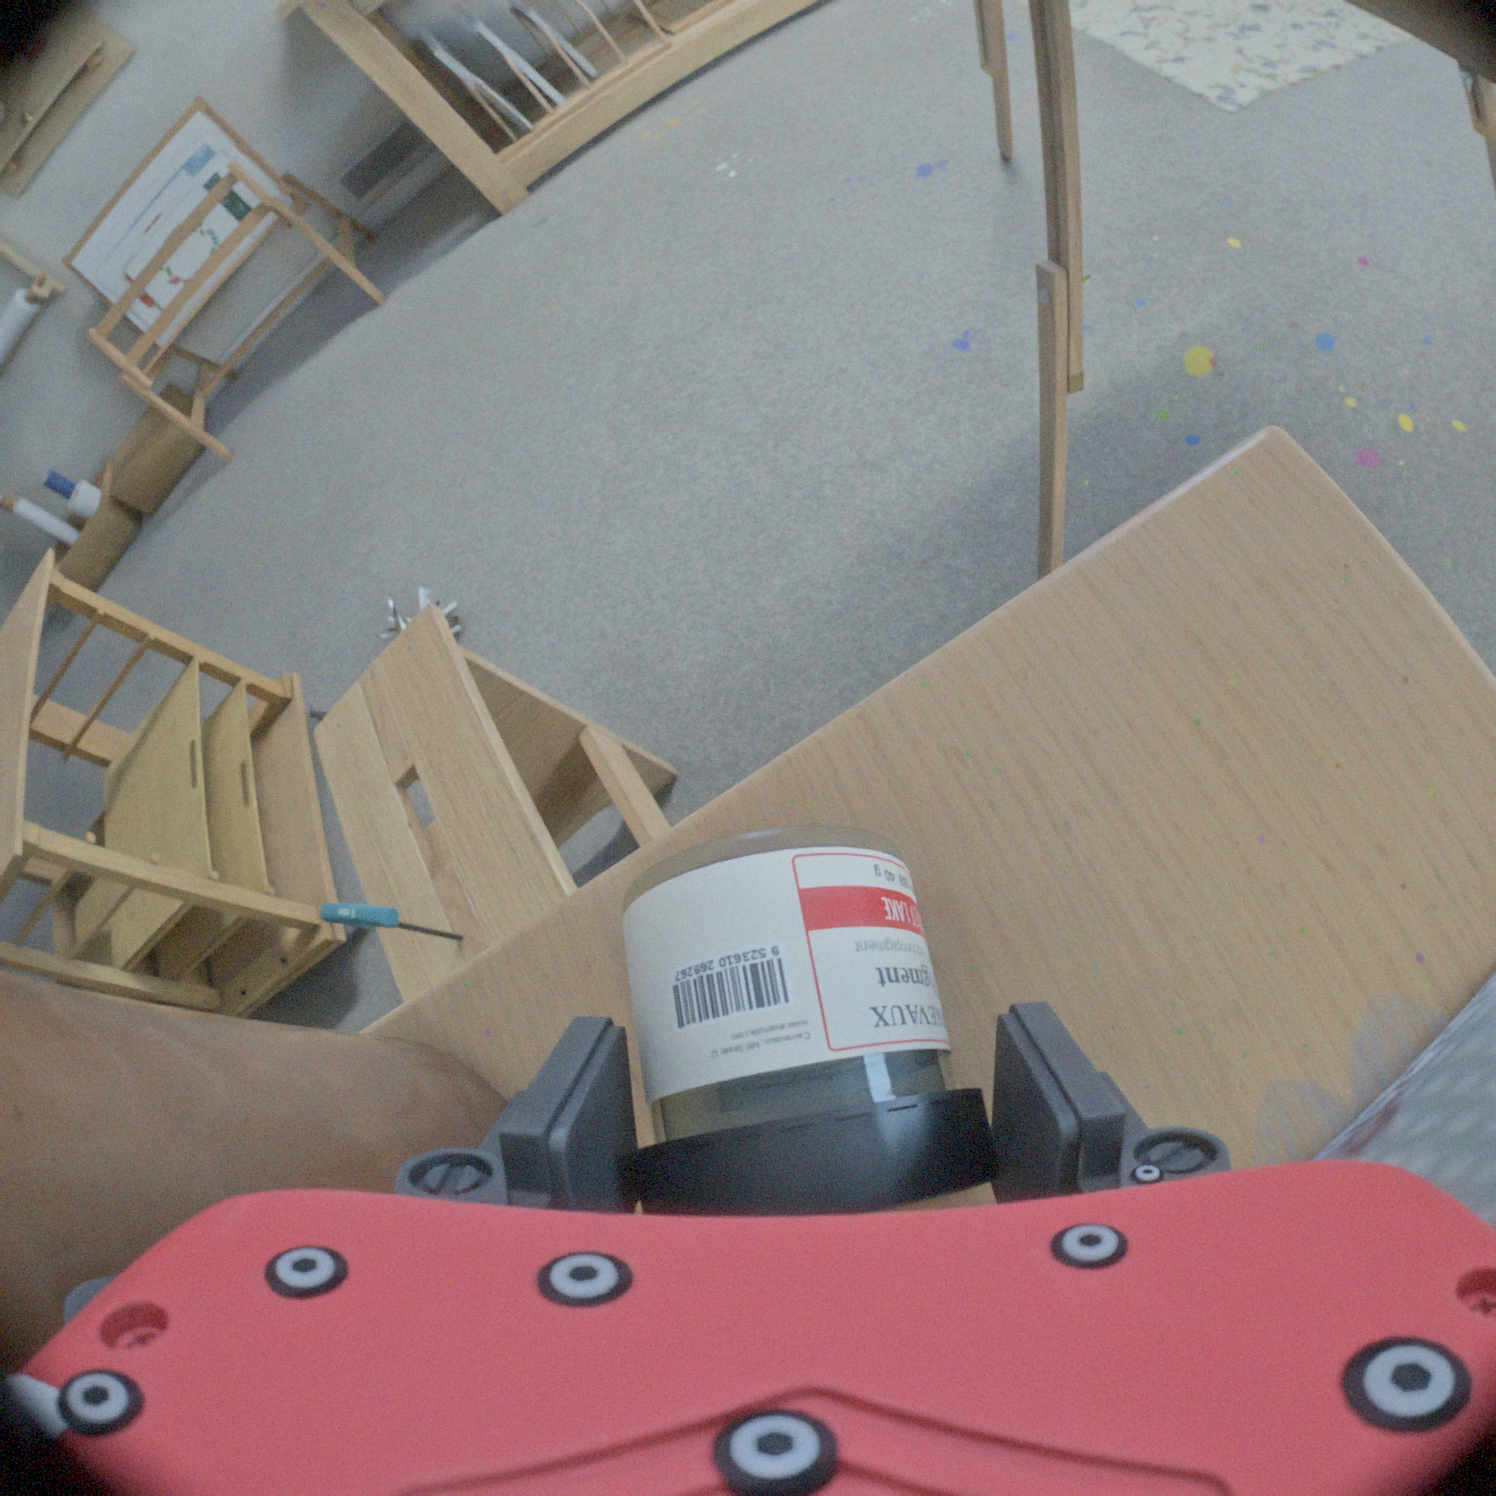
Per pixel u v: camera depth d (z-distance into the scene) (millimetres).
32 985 101
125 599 2379
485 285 1909
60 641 2651
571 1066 107
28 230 1685
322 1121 124
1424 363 925
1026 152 1339
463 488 1648
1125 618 156
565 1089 100
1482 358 883
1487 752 118
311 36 1746
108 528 2417
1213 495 155
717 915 120
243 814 1284
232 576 2009
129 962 1171
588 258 1753
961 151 1404
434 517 1660
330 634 1700
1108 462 1097
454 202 2203
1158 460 1066
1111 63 1338
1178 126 1222
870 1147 101
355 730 824
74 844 899
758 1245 51
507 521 1553
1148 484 1063
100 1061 95
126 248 1835
